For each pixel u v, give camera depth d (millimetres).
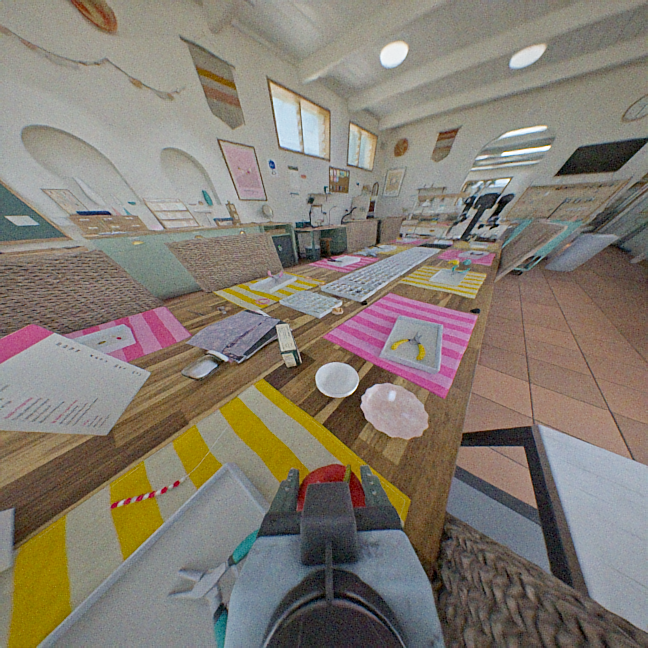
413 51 1952
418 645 66
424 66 2146
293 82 2145
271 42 1813
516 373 1093
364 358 390
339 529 88
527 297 1996
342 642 54
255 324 472
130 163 1615
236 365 382
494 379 1057
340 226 3507
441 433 259
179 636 136
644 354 1210
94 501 203
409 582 75
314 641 54
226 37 1619
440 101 2833
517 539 389
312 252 3412
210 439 256
